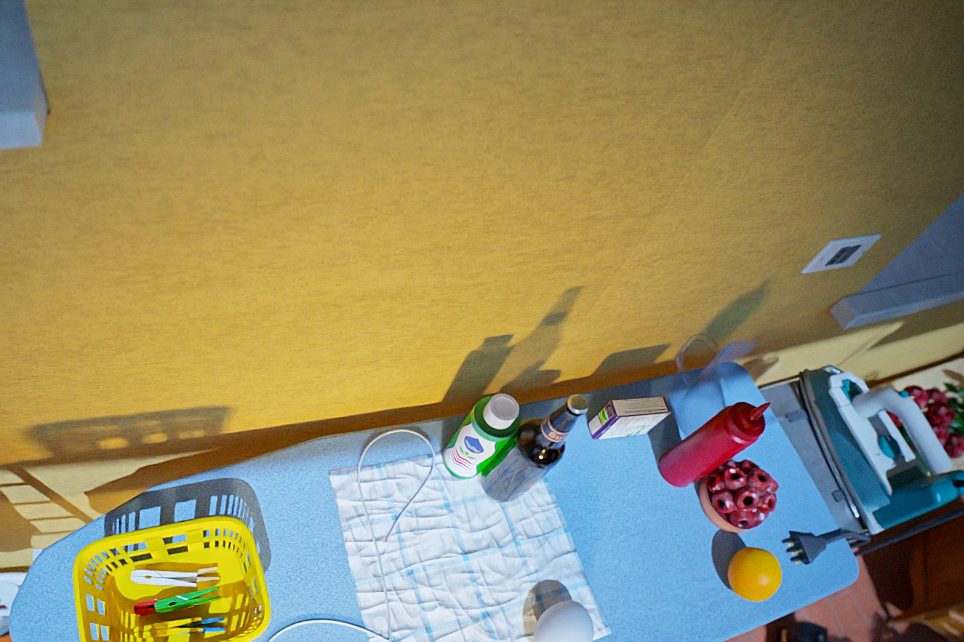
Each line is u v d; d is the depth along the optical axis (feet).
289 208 1.617
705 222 2.042
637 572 2.254
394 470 2.521
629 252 2.095
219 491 2.416
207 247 1.679
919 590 4.280
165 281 1.761
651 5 1.294
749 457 2.611
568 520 2.402
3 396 2.110
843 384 2.666
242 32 1.200
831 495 2.515
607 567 2.269
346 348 2.239
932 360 4.872
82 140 1.331
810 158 1.864
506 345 2.466
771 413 2.776
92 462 2.676
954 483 2.088
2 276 1.623
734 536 2.353
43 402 2.186
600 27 1.324
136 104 1.286
